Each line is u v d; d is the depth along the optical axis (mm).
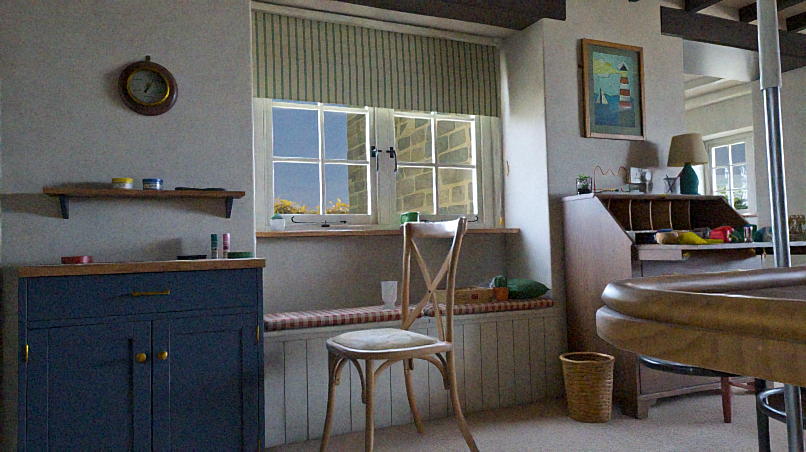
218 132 2288
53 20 2072
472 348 2668
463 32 3183
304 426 2327
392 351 1858
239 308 1890
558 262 2960
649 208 2999
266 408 2268
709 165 6505
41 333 1659
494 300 2743
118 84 2134
